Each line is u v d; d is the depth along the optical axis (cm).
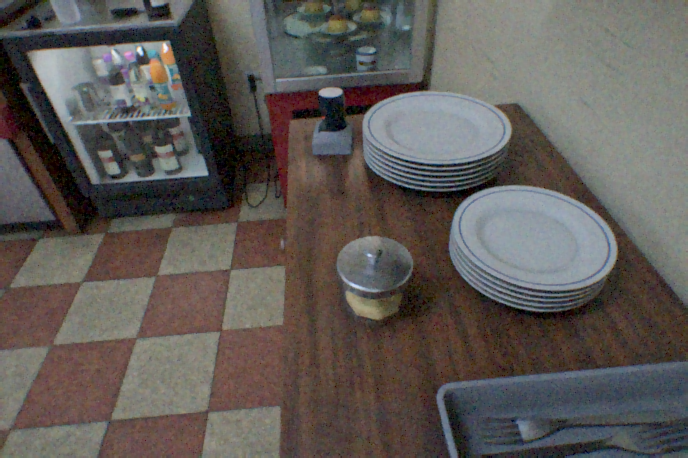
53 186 187.3
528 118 87.8
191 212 212.5
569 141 76.7
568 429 42.4
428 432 43.0
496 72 105.5
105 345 157.8
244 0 200.9
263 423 134.2
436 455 41.4
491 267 51.4
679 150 53.1
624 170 63.2
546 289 48.3
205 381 145.5
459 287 56.4
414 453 41.6
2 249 198.7
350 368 48.6
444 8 142.7
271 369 147.7
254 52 216.2
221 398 140.8
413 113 79.7
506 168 75.4
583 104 71.7
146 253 192.5
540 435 41.5
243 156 248.0
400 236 64.0
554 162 76.1
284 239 76.3
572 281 49.3
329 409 45.2
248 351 153.3
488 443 41.8
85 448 131.0
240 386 143.6
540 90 85.3
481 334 51.0
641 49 58.0
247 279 178.4
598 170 69.2
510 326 51.7
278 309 166.4
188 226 204.8
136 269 185.5
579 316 52.3
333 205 70.0
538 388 42.0
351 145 80.1
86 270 186.4
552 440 41.8
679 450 40.6
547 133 84.0
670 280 56.2
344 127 81.0
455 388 41.1
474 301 54.6
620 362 47.6
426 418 44.1
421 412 44.5
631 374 41.7
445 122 76.8
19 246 199.7
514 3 93.2
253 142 246.8
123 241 199.0
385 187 73.0
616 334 50.2
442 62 150.1
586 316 52.2
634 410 43.5
